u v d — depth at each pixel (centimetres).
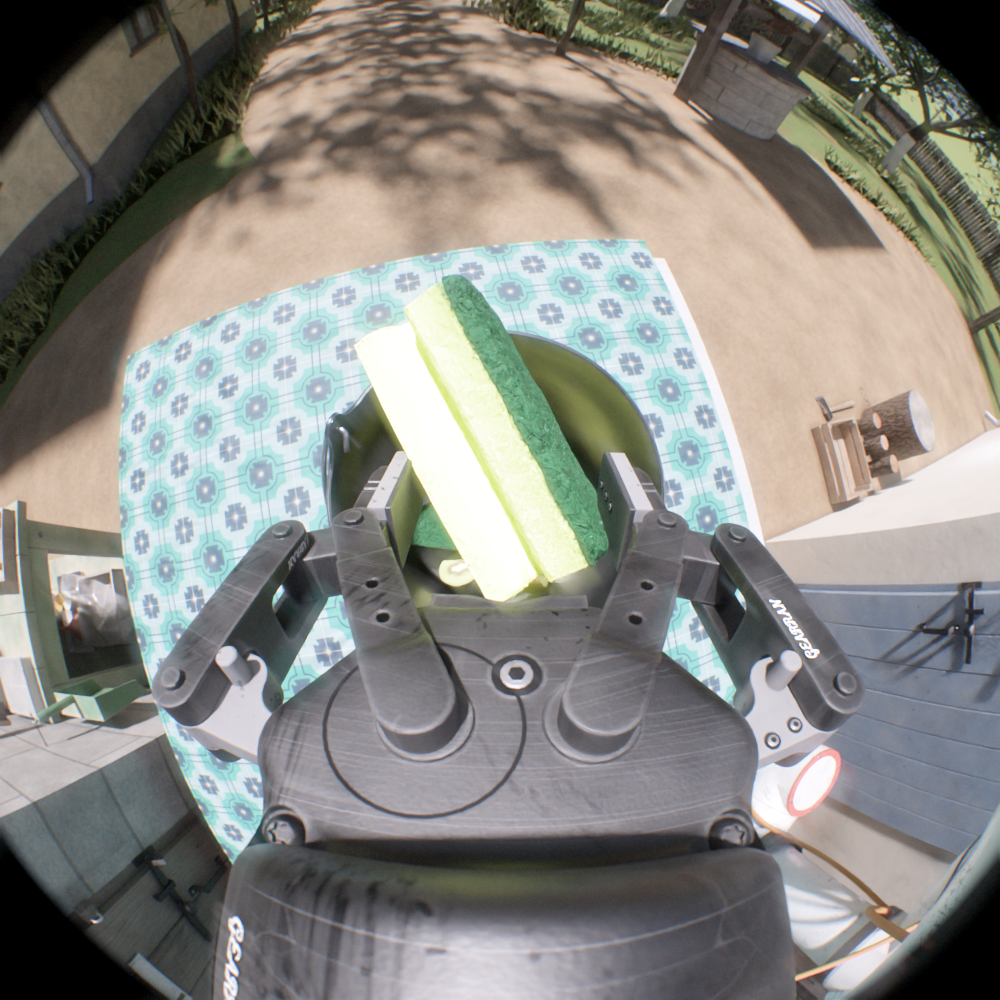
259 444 57.5
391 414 12.6
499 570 13.1
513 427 11.8
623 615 6.6
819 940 11.5
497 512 13.5
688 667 59.4
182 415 56.4
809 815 113.0
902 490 141.1
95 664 94.2
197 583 52.9
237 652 6.1
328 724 5.3
